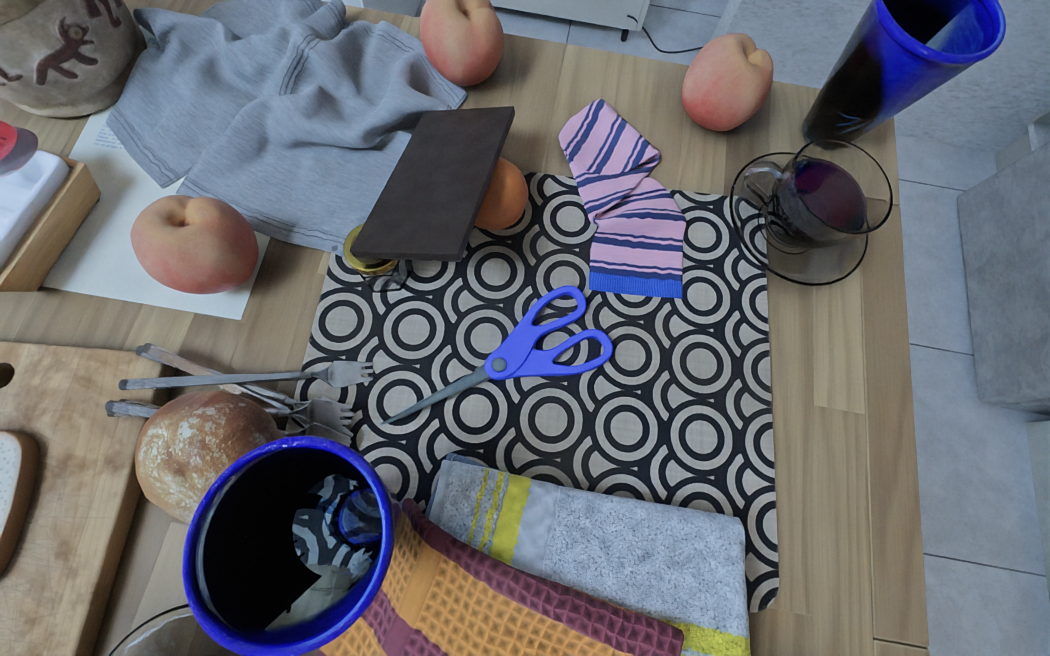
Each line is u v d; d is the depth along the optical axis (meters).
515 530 0.311
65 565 0.317
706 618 0.297
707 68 0.407
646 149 0.439
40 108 0.421
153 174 0.423
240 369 0.378
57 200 0.374
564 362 0.387
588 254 0.417
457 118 0.404
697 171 0.453
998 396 1.250
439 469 0.359
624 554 0.310
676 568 0.308
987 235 1.365
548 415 0.374
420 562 0.306
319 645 0.206
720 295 0.411
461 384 0.368
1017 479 1.288
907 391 0.398
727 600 0.298
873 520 0.366
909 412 0.393
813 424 0.386
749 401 0.385
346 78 0.445
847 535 0.362
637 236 0.417
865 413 0.392
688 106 0.440
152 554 0.337
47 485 0.331
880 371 0.402
